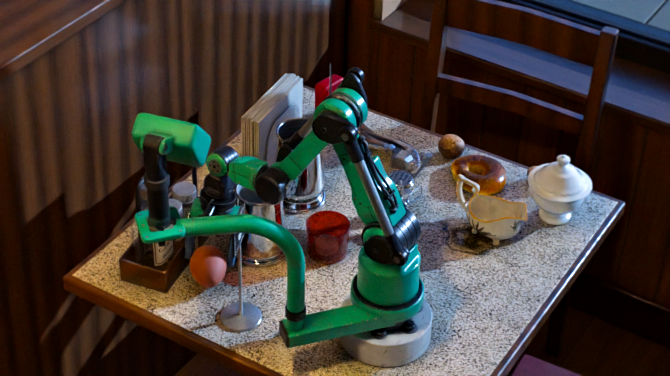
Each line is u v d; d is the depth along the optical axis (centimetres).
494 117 310.4
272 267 222.4
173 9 253.1
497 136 312.8
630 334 318.7
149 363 292.8
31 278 244.6
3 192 229.0
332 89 251.0
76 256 254.5
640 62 300.6
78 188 247.3
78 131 241.1
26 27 225.4
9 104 222.3
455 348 208.4
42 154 234.5
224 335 209.5
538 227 232.3
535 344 315.3
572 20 305.0
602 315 321.3
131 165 259.5
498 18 272.4
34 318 249.9
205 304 214.9
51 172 238.6
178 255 217.5
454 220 233.3
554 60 301.5
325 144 196.3
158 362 296.0
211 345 207.8
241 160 206.5
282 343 208.4
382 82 323.9
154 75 255.4
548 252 227.1
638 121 286.2
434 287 219.4
